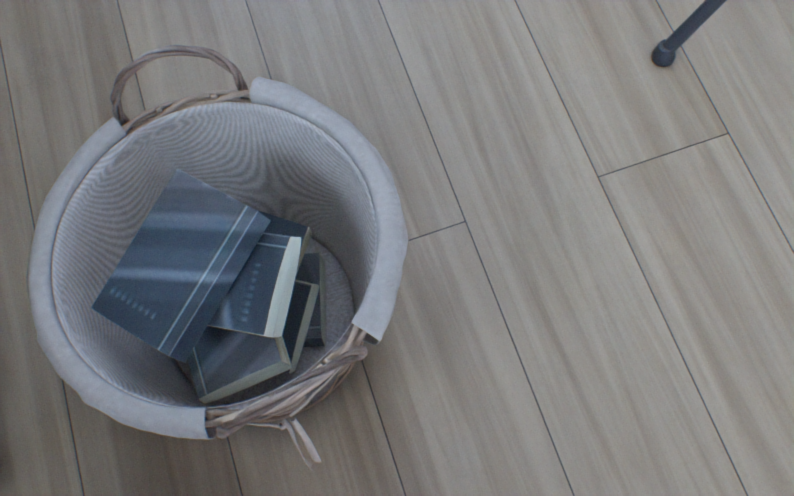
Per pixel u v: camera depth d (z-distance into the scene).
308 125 1.066
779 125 1.289
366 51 1.395
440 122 1.338
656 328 1.195
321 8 1.432
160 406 0.934
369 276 1.081
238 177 1.194
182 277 0.989
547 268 1.239
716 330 1.187
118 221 1.129
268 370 1.037
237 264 1.000
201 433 0.923
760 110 1.300
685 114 1.308
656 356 1.181
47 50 1.448
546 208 1.272
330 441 1.176
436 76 1.368
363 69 1.383
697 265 1.222
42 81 1.426
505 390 1.181
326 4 1.434
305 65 1.395
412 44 1.393
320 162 1.115
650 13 1.377
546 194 1.280
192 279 0.986
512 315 1.218
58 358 0.968
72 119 1.395
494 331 1.212
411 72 1.374
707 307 1.199
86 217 1.081
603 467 1.135
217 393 1.052
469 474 1.145
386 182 1.013
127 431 1.204
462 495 1.137
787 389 1.151
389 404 1.187
